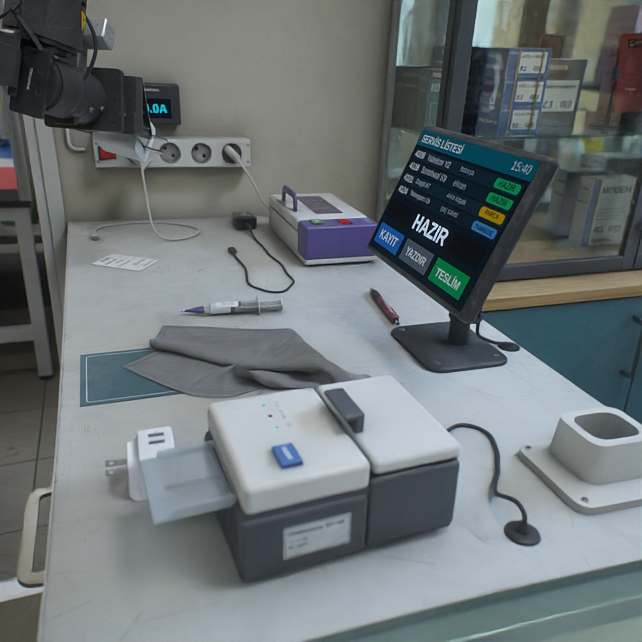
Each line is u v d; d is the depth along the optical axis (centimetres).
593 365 141.8
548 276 139.2
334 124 138.5
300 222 109.8
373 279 105.6
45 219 126.5
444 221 73.6
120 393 68.7
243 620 43.1
